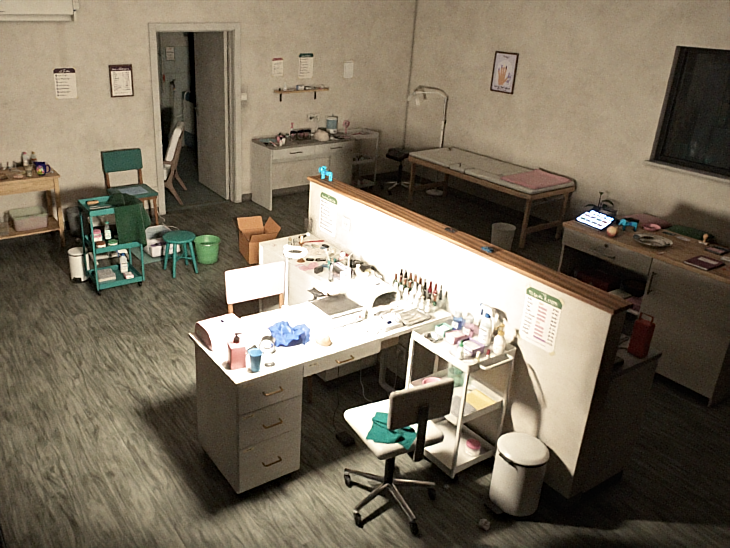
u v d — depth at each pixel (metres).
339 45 8.087
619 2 6.241
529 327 3.310
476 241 3.630
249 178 8.037
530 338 3.318
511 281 3.357
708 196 5.879
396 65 8.669
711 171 5.889
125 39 6.683
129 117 6.978
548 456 3.220
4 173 6.306
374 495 3.289
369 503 3.383
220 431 3.392
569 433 3.221
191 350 4.761
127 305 5.404
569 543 3.168
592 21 6.506
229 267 6.190
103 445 3.756
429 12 8.339
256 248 6.243
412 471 3.617
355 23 8.104
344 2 7.918
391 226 4.101
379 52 8.449
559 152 7.100
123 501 3.353
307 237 4.858
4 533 3.139
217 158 8.163
